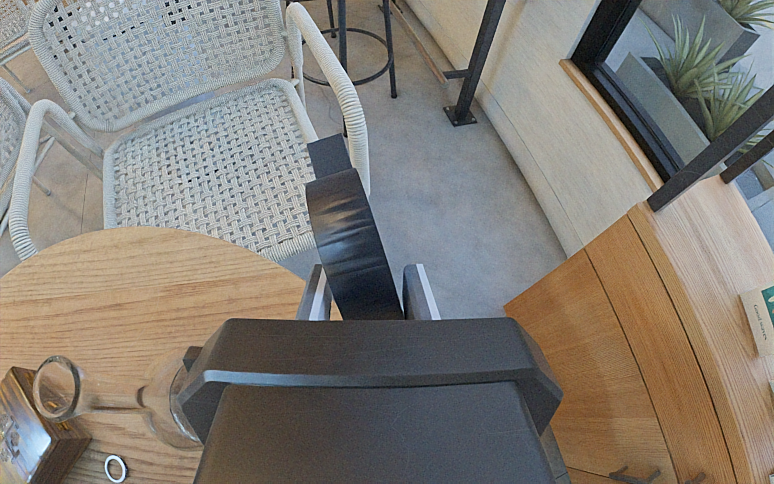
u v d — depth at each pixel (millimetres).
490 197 1205
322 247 137
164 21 540
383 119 1316
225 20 598
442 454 69
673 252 417
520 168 1263
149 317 244
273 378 84
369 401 82
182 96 675
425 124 1321
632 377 523
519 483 63
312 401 81
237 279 263
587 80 832
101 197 1100
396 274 1067
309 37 513
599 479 654
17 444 155
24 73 1410
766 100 235
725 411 338
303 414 77
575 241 1074
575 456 744
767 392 337
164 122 697
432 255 1101
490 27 955
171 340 239
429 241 1119
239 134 706
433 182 1212
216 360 87
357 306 142
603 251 541
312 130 700
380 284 140
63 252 257
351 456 69
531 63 1010
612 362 571
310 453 68
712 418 360
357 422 76
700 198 466
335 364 89
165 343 237
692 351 392
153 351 234
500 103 1256
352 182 149
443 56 1516
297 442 71
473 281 1075
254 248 598
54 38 431
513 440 72
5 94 511
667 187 405
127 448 202
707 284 401
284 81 754
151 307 247
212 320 248
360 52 1485
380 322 104
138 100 631
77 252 259
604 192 896
